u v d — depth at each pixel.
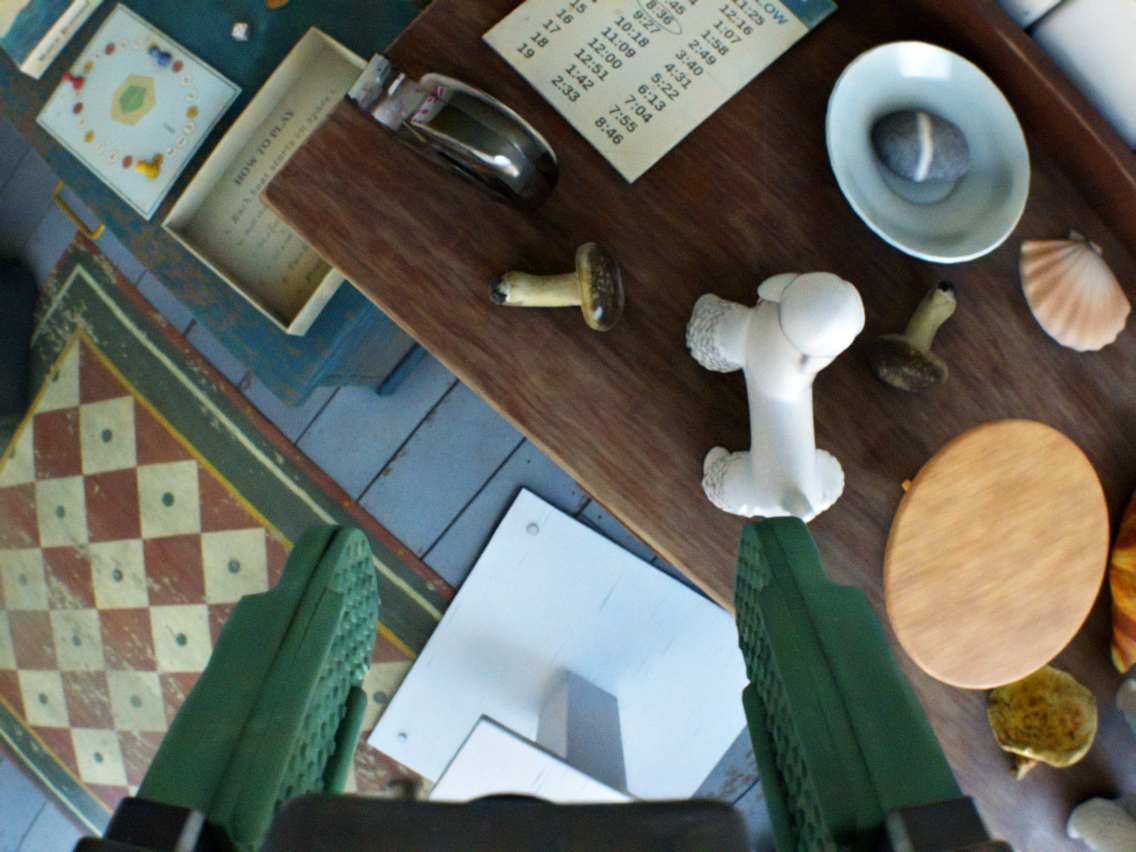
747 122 0.337
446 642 1.242
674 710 1.240
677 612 1.229
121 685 1.281
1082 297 0.327
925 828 0.068
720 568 0.350
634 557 1.225
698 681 1.236
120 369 1.242
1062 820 0.355
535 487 1.237
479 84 0.339
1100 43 0.264
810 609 0.107
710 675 1.234
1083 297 0.327
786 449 0.274
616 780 0.933
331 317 0.764
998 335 0.340
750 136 0.337
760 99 0.336
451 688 1.247
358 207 0.344
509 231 0.343
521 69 0.334
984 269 0.338
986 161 0.322
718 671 1.234
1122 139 0.303
